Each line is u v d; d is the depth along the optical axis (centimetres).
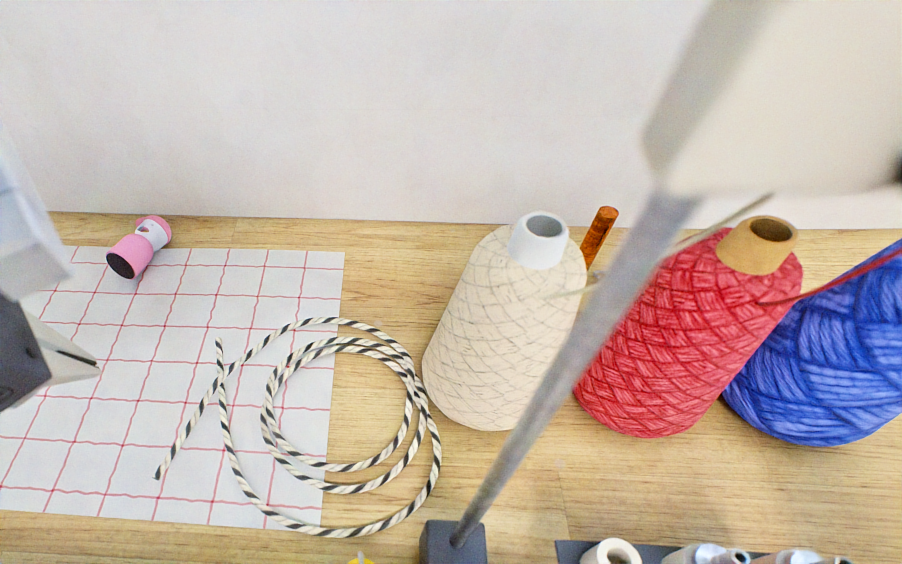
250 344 45.5
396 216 55.1
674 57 40.6
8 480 38.3
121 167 51.8
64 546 35.6
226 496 37.4
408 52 41.1
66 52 42.8
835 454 39.0
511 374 33.3
